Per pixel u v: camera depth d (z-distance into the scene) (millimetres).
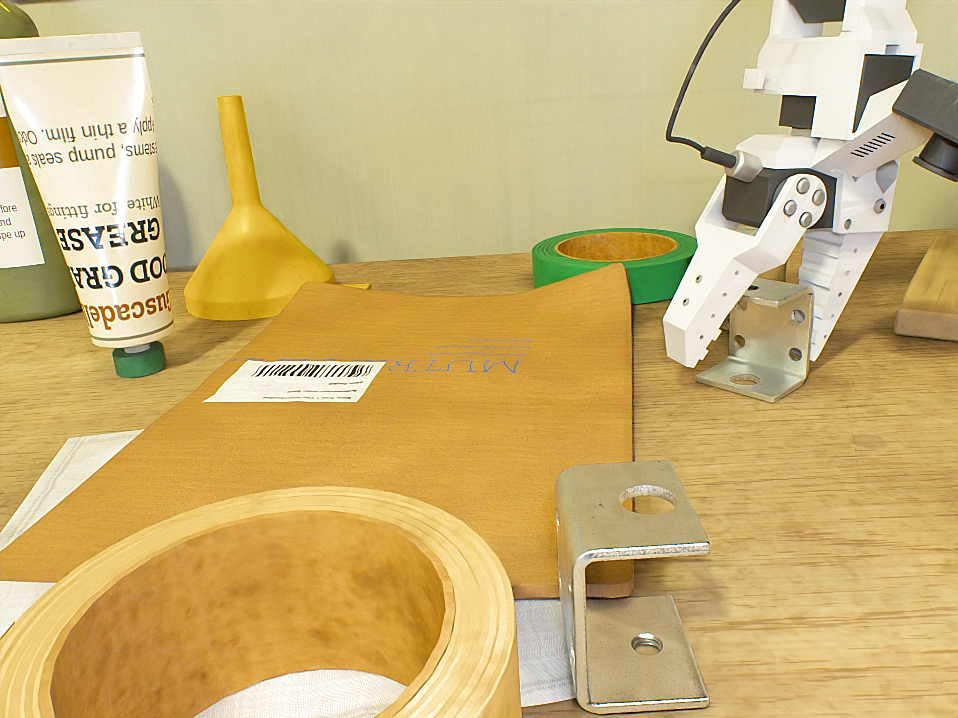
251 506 208
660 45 620
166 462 332
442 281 581
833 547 260
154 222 425
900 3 314
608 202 662
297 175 662
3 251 534
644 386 387
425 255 682
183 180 666
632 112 637
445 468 313
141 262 422
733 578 249
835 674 210
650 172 653
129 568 186
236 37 627
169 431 359
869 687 205
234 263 531
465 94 636
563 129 643
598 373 390
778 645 221
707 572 252
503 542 264
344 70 633
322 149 654
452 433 338
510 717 157
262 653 215
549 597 239
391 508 203
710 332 352
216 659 208
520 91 634
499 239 676
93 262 415
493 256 638
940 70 620
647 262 502
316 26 622
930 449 314
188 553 196
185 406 385
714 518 279
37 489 328
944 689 203
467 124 644
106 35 397
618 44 620
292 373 414
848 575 246
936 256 505
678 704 199
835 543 262
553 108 638
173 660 199
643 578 251
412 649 204
